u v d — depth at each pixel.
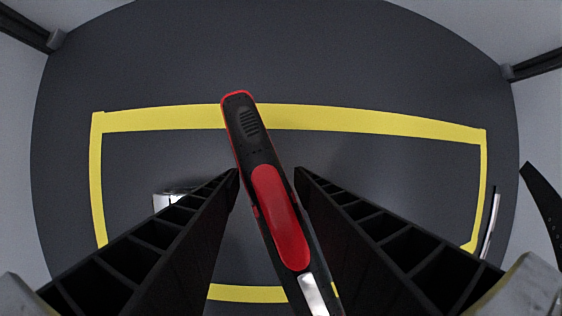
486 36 0.181
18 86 0.131
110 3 0.188
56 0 0.102
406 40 0.222
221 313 0.208
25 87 0.154
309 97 0.215
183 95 0.210
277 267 0.077
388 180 0.217
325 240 0.057
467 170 0.224
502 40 0.157
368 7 0.221
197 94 0.211
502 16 0.104
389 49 0.220
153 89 0.209
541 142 0.150
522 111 0.212
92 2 0.163
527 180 0.053
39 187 0.195
